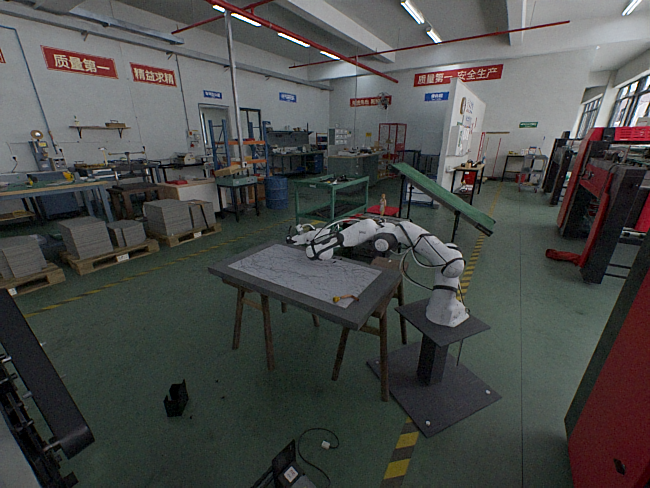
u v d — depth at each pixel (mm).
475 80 8515
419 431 1347
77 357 1806
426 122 9618
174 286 2658
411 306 1570
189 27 5229
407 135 10085
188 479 1162
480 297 2463
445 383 1594
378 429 1358
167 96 6208
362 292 1359
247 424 1383
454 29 6571
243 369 1709
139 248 3518
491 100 8467
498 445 1286
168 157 6484
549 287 2623
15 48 4274
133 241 3302
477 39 7085
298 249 1876
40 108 4618
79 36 4839
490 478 1162
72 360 1782
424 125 9681
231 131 7787
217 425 1379
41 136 4450
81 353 1839
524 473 1179
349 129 7207
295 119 9850
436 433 1333
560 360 1771
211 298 2459
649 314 828
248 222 4626
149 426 1375
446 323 1409
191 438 1320
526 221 4640
